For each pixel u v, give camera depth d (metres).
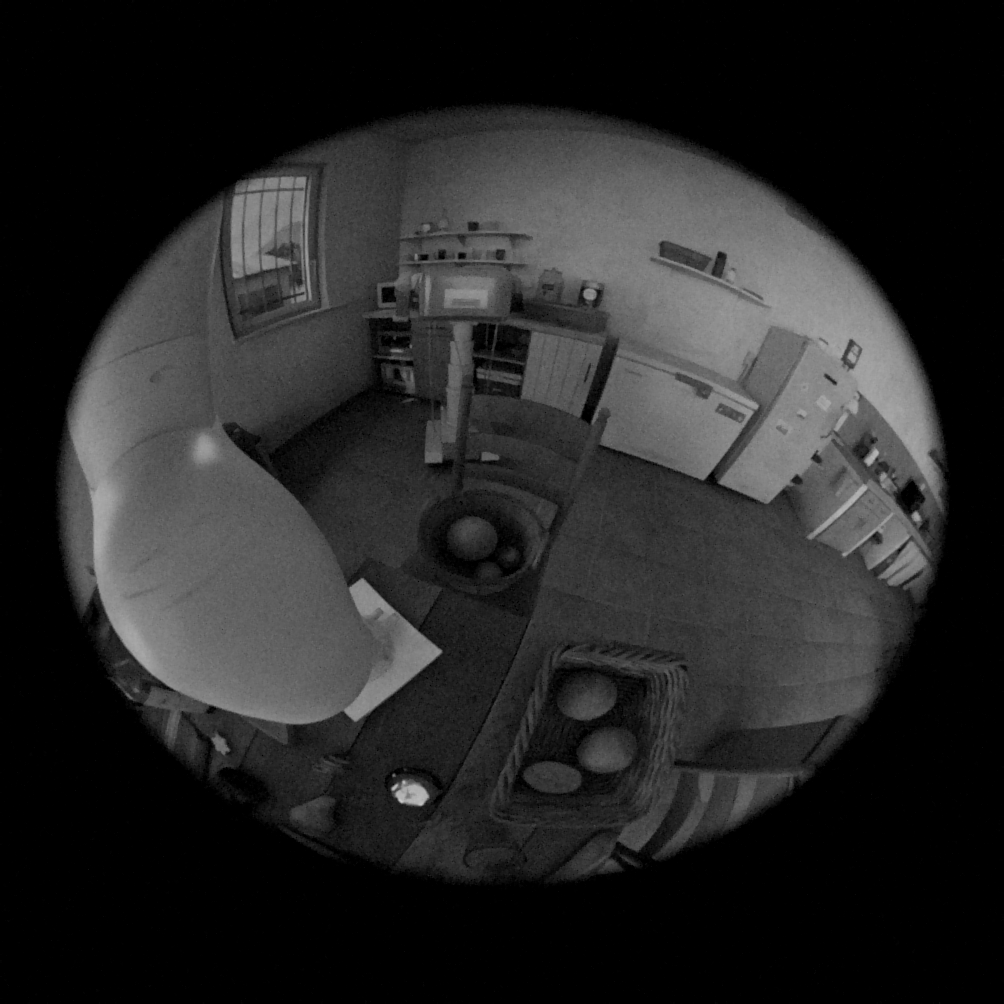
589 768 0.216
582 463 0.712
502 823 0.155
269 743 0.185
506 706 0.318
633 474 1.888
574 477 0.750
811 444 1.181
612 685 0.304
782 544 1.528
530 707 0.258
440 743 0.263
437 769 0.229
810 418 1.074
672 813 0.173
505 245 1.466
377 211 1.095
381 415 2.137
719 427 1.520
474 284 0.948
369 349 2.031
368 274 1.556
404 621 0.387
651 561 1.380
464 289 0.960
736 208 0.511
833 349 0.905
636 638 1.070
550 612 1.154
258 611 0.052
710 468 1.776
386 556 1.271
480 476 0.895
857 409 0.959
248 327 1.006
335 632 0.092
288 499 0.073
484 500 0.829
